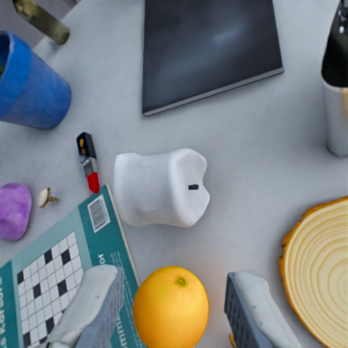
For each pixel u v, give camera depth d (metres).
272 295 0.217
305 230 0.207
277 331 0.067
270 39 0.264
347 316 0.181
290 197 0.228
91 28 0.464
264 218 0.235
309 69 0.247
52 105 0.408
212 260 0.250
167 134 0.316
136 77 0.370
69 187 0.387
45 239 0.380
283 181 0.234
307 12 0.262
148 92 0.336
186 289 0.205
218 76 0.286
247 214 0.244
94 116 0.398
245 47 0.277
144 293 0.208
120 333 0.278
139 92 0.360
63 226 0.367
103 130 0.379
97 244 0.326
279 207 0.231
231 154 0.267
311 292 0.195
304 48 0.255
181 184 0.213
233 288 0.086
